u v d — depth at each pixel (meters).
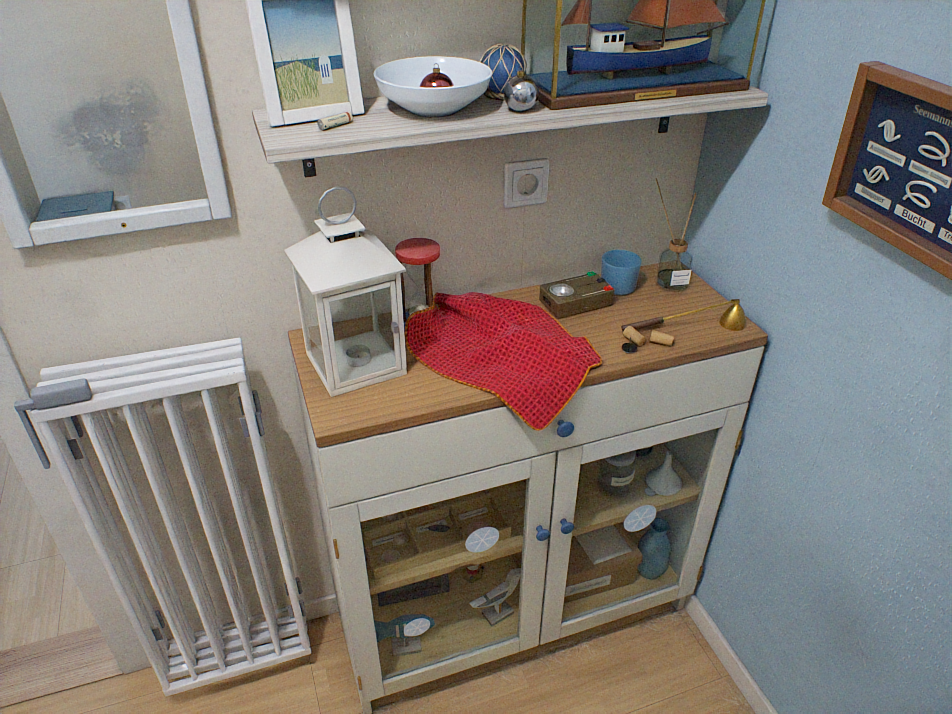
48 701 1.524
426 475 1.147
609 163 1.293
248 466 1.394
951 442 0.956
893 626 1.117
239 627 1.433
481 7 1.066
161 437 1.290
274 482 1.439
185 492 1.377
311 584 1.644
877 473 1.090
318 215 1.160
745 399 1.323
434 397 1.100
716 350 1.218
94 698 1.532
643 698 1.548
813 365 1.177
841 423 1.142
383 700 1.540
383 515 1.165
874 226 0.970
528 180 1.256
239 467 1.388
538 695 1.552
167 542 1.430
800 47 1.067
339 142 0.935
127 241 1.078
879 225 0.962
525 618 1.478
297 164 1.103
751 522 1.424
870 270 1.029
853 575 1.181
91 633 1.653
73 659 1.600
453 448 1.134
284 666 1.601
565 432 1.166
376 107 1.044
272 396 1.323
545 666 1.607
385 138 0.952
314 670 1.594
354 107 1.002
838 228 1.070
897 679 1.129
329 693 1.551
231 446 1.354
